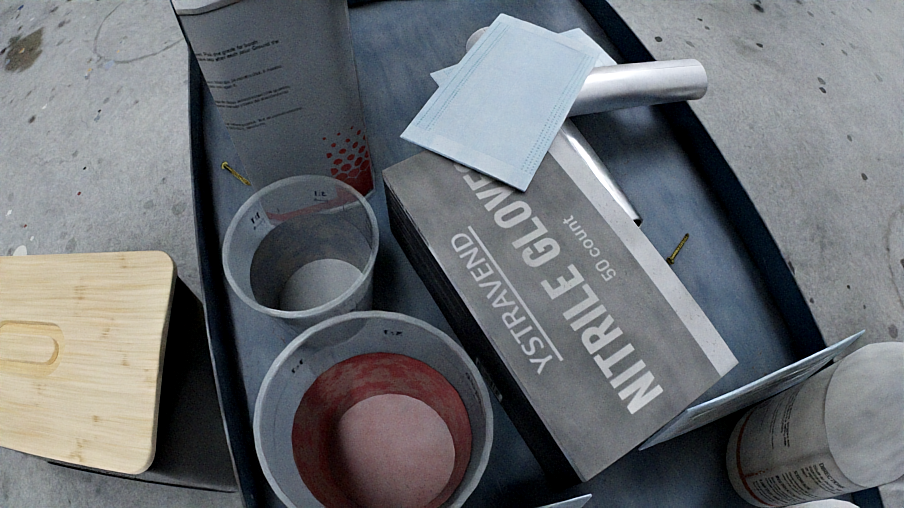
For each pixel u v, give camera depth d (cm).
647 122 52.0
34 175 74.9
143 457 33.9
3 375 36.1
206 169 49.4
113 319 38.9
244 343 41.5
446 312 41.1
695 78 44.9
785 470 28.2
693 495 35.5
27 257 41.5
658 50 86.1
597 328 33.1
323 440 36.4
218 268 44.5
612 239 36.0
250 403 39.2
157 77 84.0
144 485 53.6
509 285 34.5
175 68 84.8
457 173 38.4
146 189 72.7
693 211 47.1
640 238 36.0
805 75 85.9
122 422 35.1
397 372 35.7
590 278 34.6
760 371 39.8
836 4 101.2
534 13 59.8
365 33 57.9
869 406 21.4
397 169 38.6
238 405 38.9
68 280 40.5
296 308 42.5
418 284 43.8
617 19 54.8
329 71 33.4
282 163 39.3
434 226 36.4
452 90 41.5
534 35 45.3
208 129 51.7
